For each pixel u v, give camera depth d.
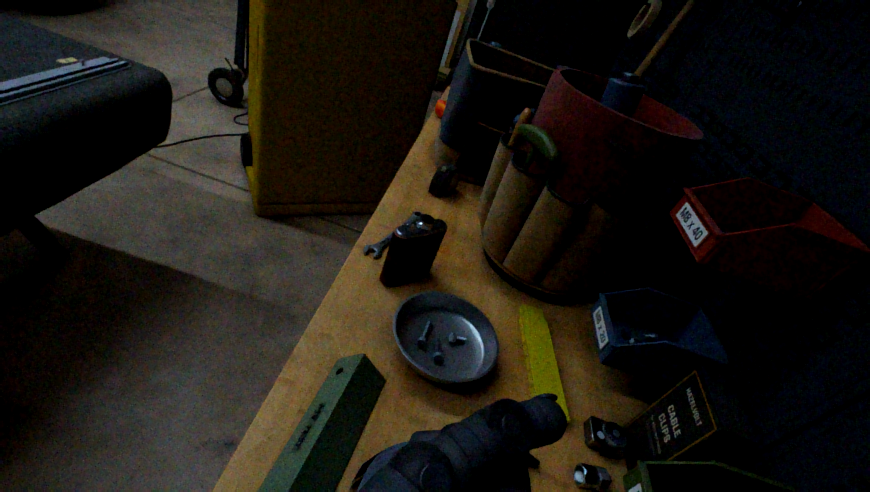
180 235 1.830
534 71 1.019
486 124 0.890
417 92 1.993
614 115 0.519
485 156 0.938
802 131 0.533
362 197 2.281
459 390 0.537
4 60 1.053
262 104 1.716
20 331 1.321
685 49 0.932
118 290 1.535
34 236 1.456
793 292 0.430
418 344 0.553
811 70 0.554
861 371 0.374
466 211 0.891
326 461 0.404
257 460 0.404
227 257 1.817
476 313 0.604
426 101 2.049
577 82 0.683
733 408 0.436
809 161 0.507
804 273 0.414
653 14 1.114
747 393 0.566
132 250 1.691
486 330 0.590
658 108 0.673
